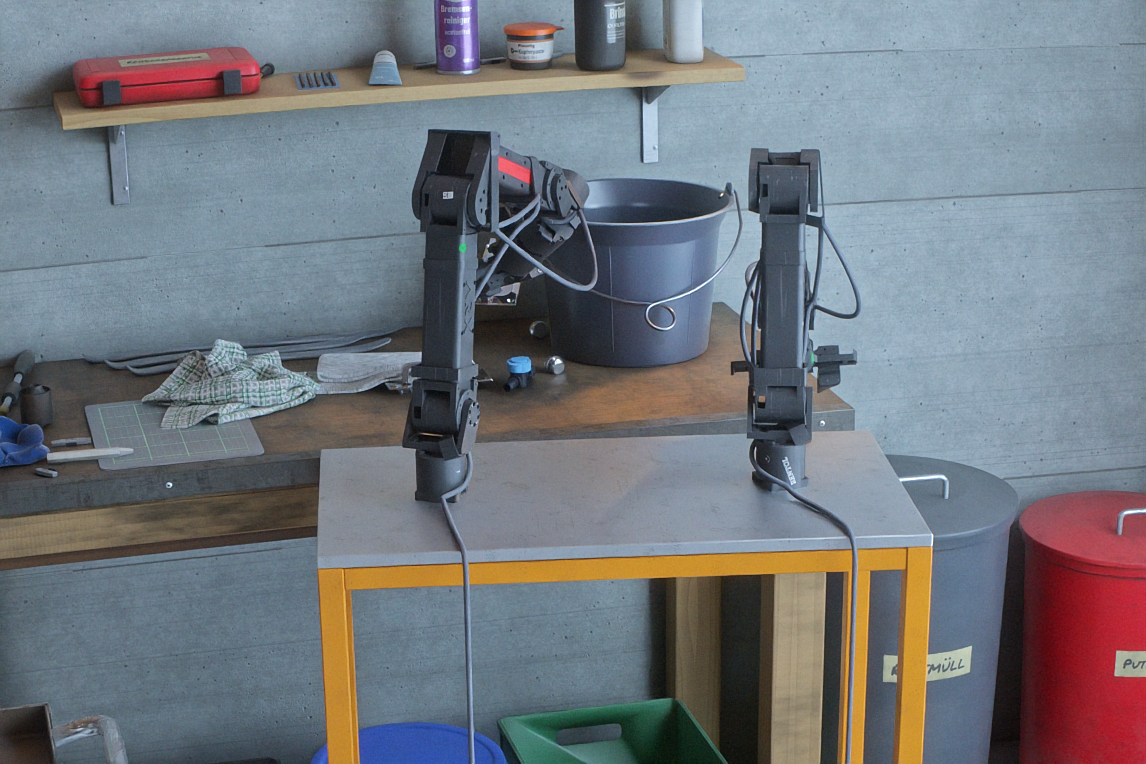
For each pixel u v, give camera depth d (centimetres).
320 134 378.0
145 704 412.4
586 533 300.7
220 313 387.1
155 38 367.1
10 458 338.0
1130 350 417.6
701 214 376.7
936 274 405.6
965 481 394.2
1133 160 403.1
